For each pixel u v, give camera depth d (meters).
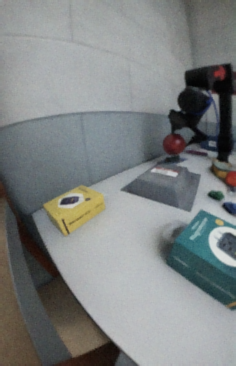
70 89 0.256
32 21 0.106
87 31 0.190
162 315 0.101
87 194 0.277
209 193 0.288
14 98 0.181
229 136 0.400
